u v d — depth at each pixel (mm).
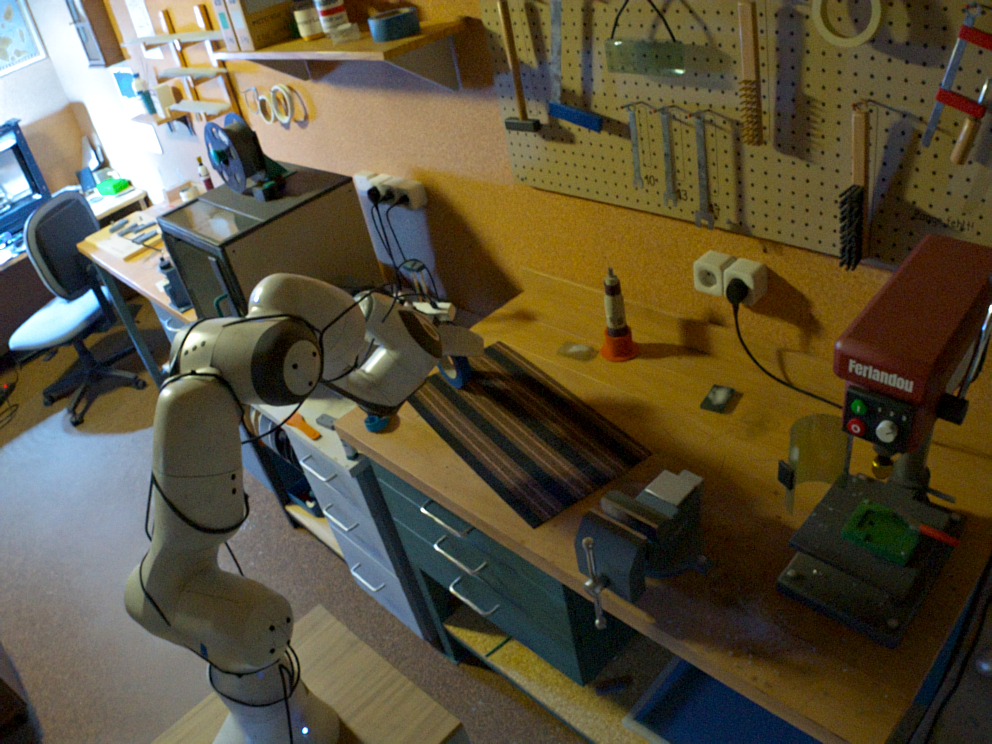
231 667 894
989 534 1055
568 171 1562
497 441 1459
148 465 3156
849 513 1019
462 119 1756
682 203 1391
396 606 2132
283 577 2498
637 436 1399
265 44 1835
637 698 1718
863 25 971
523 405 1533
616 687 1745
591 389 1538
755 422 1366
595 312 1751
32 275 4397
